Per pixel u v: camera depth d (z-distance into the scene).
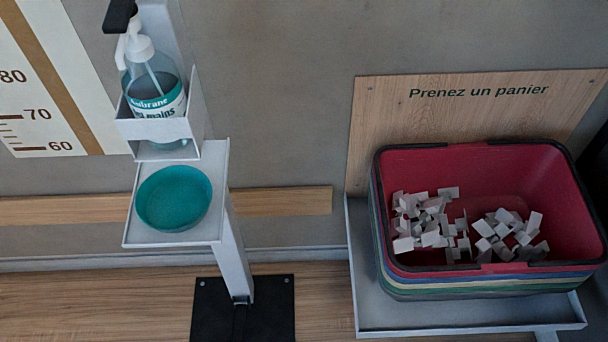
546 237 1.001
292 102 0.929
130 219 0.705
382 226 0.880
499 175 1.043
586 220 0.894
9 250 1.387
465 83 0.898
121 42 0.509
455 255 0.974
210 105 0.927
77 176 1.102
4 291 1.453
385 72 0.874
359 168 1.110
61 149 1.019
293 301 1.422
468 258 0.998
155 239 0.686
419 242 0.959
